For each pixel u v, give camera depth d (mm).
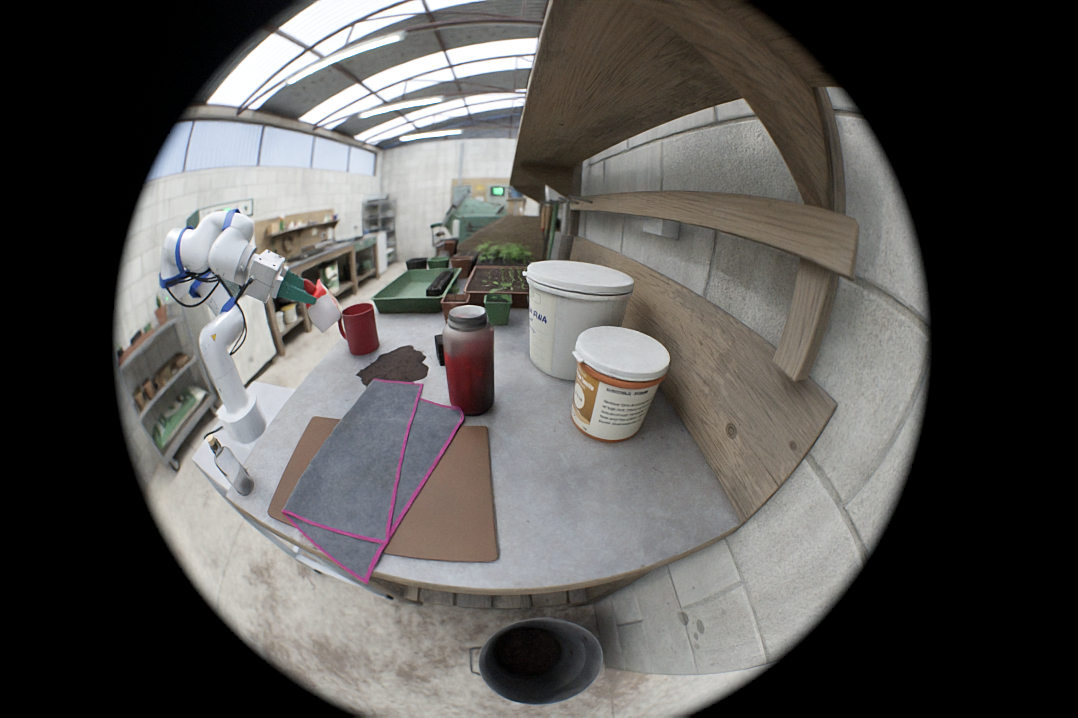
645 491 285
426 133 3838
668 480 295
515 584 182
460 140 4894
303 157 2305
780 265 210
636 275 590
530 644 443
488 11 1039
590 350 348
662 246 515
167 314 611
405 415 390
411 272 1057
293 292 346
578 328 456
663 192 346
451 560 198
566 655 375
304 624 273
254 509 161
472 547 216
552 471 324
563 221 865
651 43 103
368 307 571
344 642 295
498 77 2762
